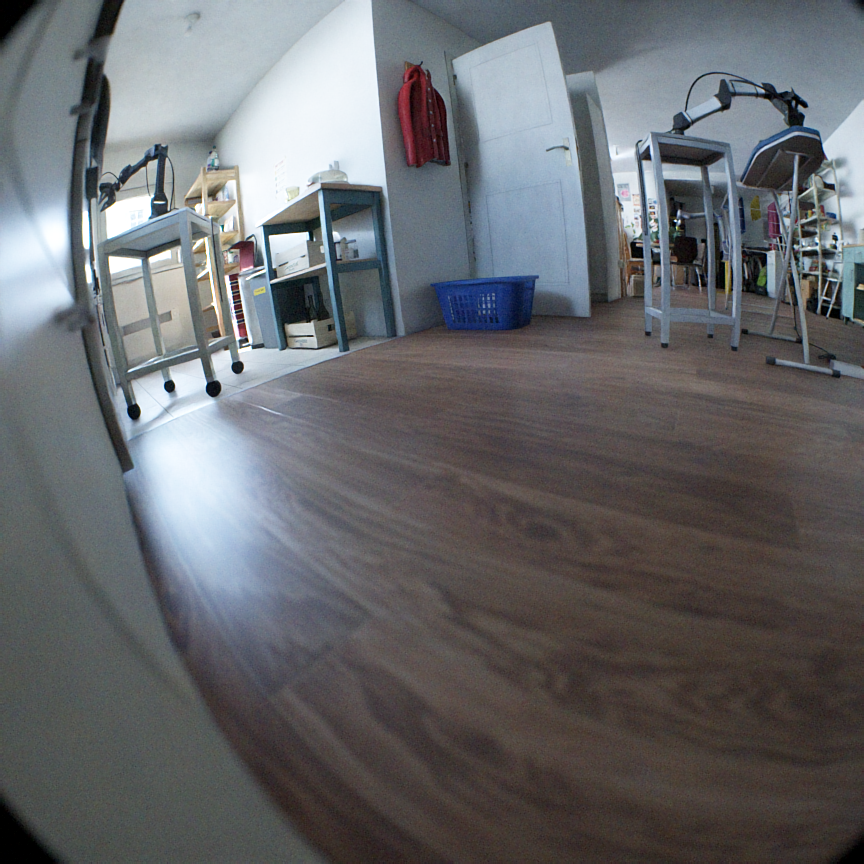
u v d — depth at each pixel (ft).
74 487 0.417
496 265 7.798
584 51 6.695
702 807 0.354
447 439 2.379
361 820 0.489
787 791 0.246
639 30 4.936
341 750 0.676
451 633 1.044
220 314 9.433
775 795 0.261
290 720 0.747
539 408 2.703
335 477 2.058
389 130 5.401
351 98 5.294
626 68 7.219
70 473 0.420
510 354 4.414
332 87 5.417
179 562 1.372
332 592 1.240
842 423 1.737
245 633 1.037
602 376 3.282
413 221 6.391
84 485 0.504
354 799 0.543
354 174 6.015
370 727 0.747
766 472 1.493
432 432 2.507
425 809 0.525
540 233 6.789
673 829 0.334
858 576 0.691
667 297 3.920
